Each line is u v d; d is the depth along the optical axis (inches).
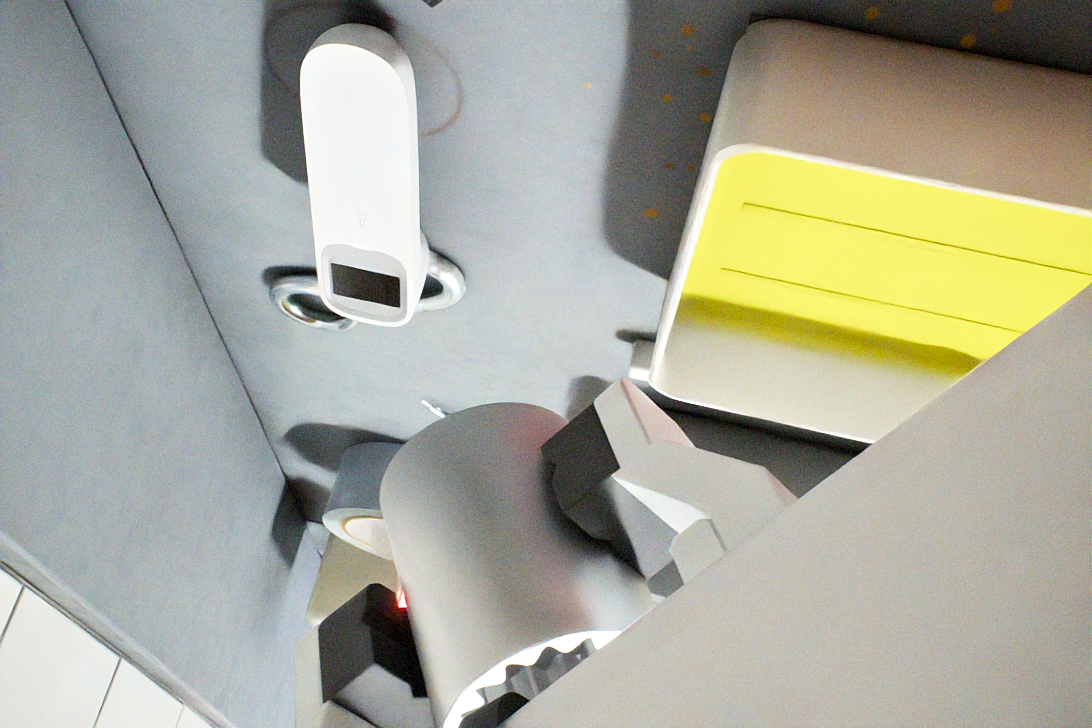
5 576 20.35
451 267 20.80
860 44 13.71
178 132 19.27
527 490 6.46
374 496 29.30
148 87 18.34
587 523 6.17
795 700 4.11
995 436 4.21
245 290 23.95
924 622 3.97
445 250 20.68
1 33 15.43
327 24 16.03
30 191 16.96
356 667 6.47
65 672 23.79
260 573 33.97
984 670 3.75
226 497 29.16
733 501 5.28
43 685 22.92
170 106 18.66
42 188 17.26
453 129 17.47
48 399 18.89
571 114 16.53
